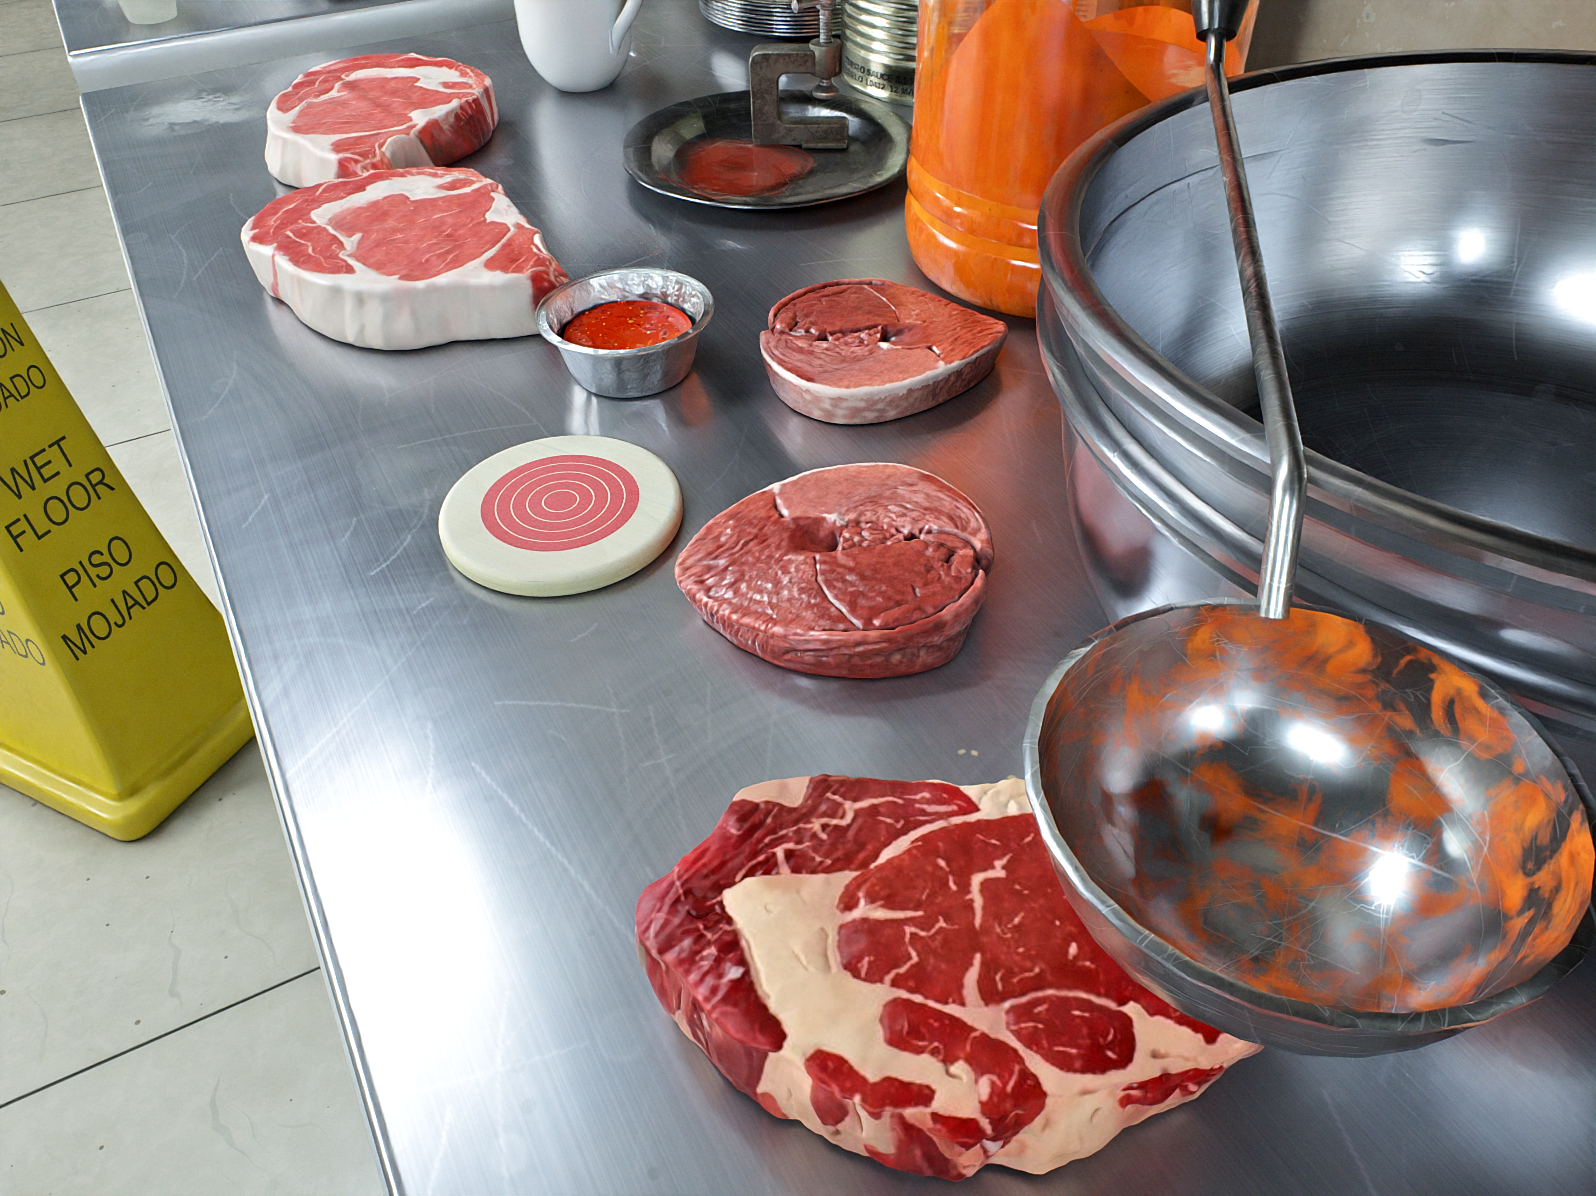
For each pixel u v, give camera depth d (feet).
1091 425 1.076
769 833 1.091
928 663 1.410
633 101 2.836
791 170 2.487
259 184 2.512
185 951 4.309
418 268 1.987
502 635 1.480
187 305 2.124
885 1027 0.952
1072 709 0.821
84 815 4.649
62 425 4.143
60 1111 3.879
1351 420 1.595
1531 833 0.736
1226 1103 1.032
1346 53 2.429
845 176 2.479
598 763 1.325
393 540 1.622
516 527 1.588
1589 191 1.545
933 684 1.406
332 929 1.173
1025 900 1.032
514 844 1.245
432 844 1.247
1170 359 1.559
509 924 1.174
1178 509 0.983
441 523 1.601
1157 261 1.505
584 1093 1.047
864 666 1.395
